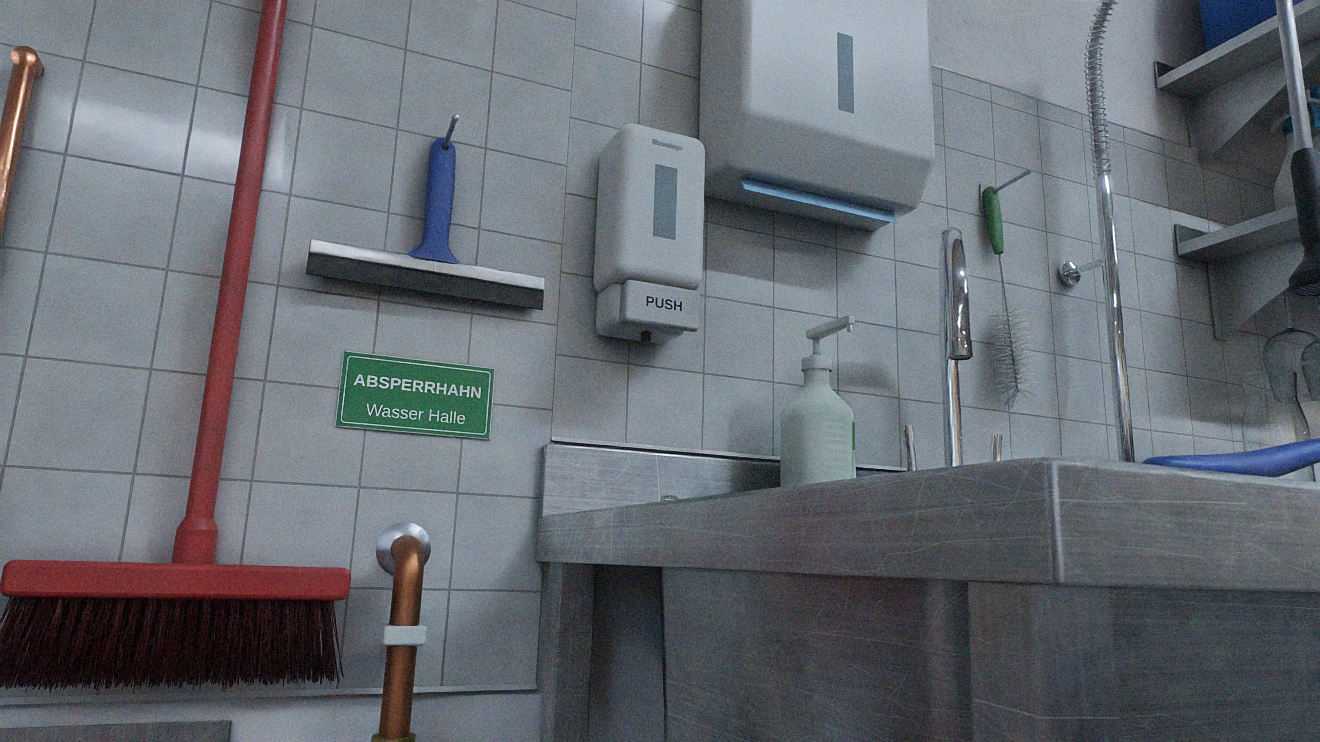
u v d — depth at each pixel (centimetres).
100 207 83.4
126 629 73.1
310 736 82.9
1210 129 155.3
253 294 87.6
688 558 59.7
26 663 70.1
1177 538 34.4
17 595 70.2
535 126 103.9
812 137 105.1
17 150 79.7
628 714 95.8
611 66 109.8
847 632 53.0
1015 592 34.6
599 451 98.0
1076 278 135.8
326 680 83.7
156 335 83.3
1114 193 145.4
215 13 91.2
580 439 98.8
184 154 87.4
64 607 72.7
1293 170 105.2
